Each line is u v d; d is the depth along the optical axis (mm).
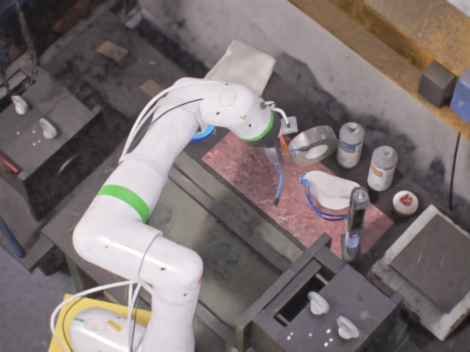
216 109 3030
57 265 4224
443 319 3382
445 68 1850
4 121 3798
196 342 3416
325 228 3575
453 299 3391
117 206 2871
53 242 3571
